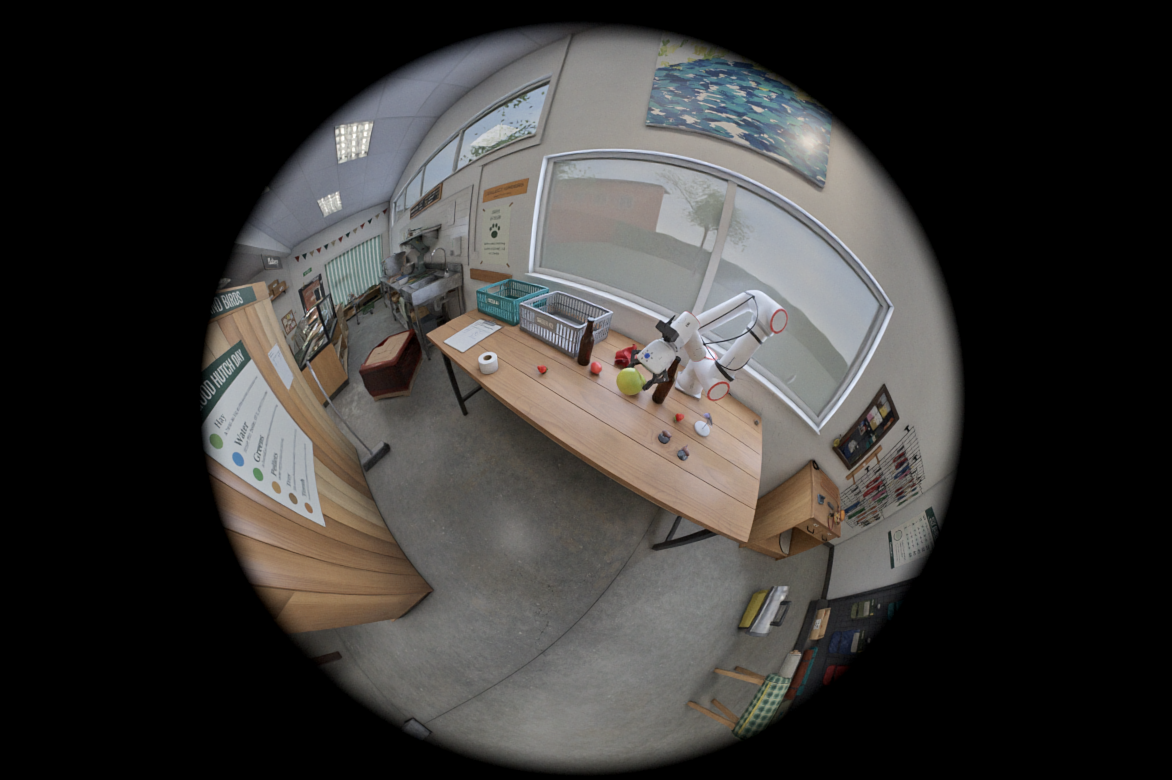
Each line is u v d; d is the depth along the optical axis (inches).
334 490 16.46
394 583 14.42
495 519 45.58
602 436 30.36
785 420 34.16
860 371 12.17
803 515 22.83
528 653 17.92
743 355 26.00
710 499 24.62
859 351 11.70
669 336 23.31
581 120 12.15
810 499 23.38
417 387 69.84
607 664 16.44
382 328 99.51
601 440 29.89
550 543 43.84
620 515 51.18
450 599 25.07
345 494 20.58
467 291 76.93
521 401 32.64
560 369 38.71
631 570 40.05
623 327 49.98
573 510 50.97
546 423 30.60
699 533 29.30
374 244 95.64
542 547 42.75
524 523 46.47
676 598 32.61
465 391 72.51
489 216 46.37
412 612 15.70
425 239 71.71
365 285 120.88
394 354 55.66
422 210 56.26
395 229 89.68
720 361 29.80
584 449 28.60
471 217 49.46
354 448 41.82
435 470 50.44
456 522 42.04
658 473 27.22
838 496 19.85
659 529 48.62
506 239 50.24
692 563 40.42
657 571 39.58
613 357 43.32
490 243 54.12
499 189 37.08
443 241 64.97
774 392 32.94
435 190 43.25
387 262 79.44
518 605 29.69
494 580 33.54
